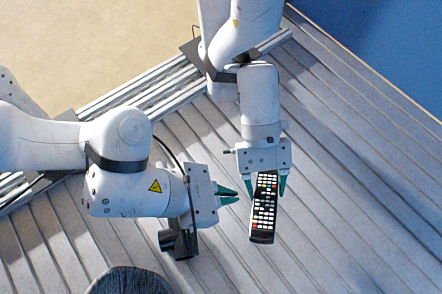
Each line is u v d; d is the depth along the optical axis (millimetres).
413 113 850
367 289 662
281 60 956
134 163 414
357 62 938
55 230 751
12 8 2590
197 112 899
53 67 2275
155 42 2340
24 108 632
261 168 618
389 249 696
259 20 487
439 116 827
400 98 874
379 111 864
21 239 757
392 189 765
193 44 953
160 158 825
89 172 424
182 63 953
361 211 749
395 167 787
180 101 871
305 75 926
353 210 739
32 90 2188
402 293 655
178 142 857
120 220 754
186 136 851
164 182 455
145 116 434
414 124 835
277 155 611
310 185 784
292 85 911
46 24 2484
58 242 737
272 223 590
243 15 488
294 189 769
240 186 779
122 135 406
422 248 694
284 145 606
